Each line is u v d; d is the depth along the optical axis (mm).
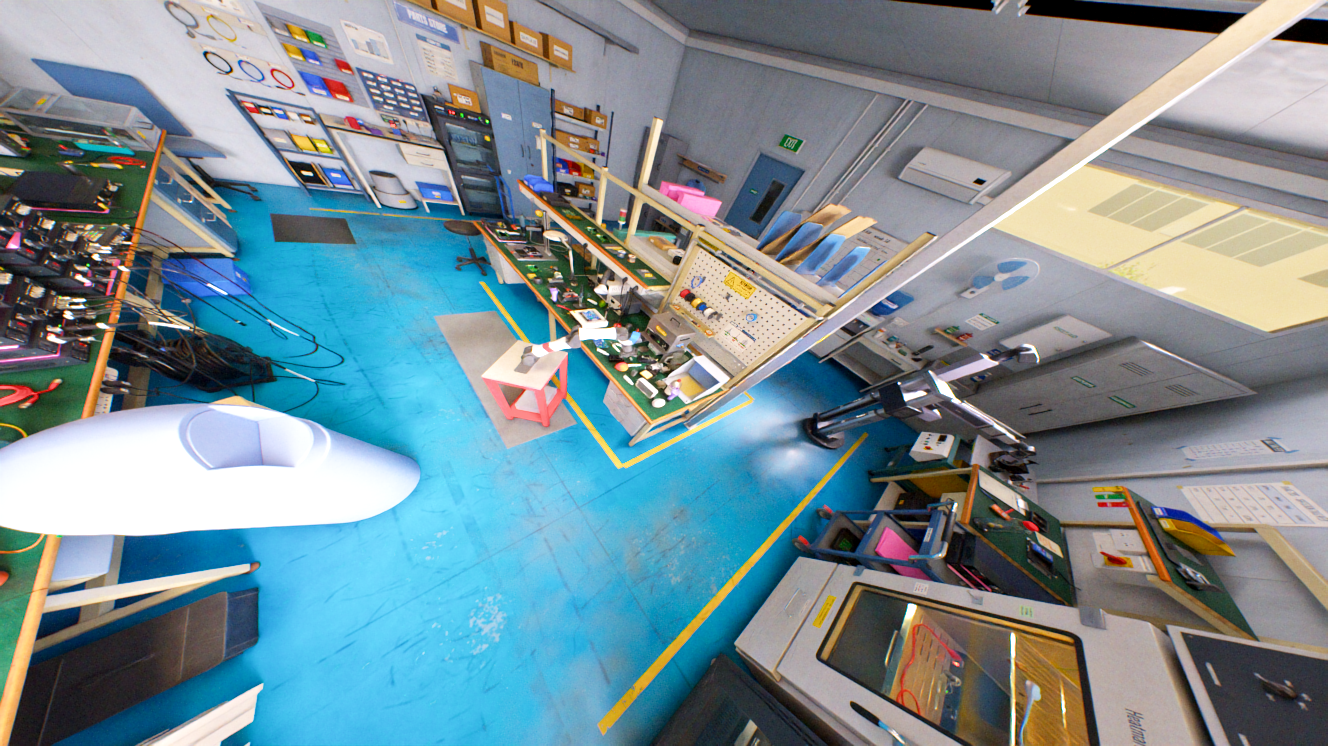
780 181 3530
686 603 1436
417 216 3393
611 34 3087
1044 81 1778
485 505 1480
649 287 1524
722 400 1783
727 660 1193
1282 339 1763
